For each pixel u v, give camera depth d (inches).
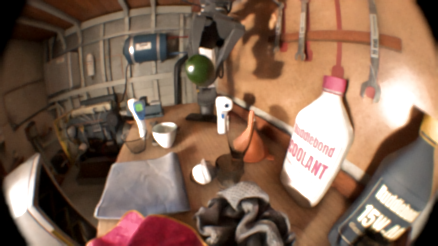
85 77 46.72
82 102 43.66
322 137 6.57
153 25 51.51
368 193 3.42
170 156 13.48
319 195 7.12
